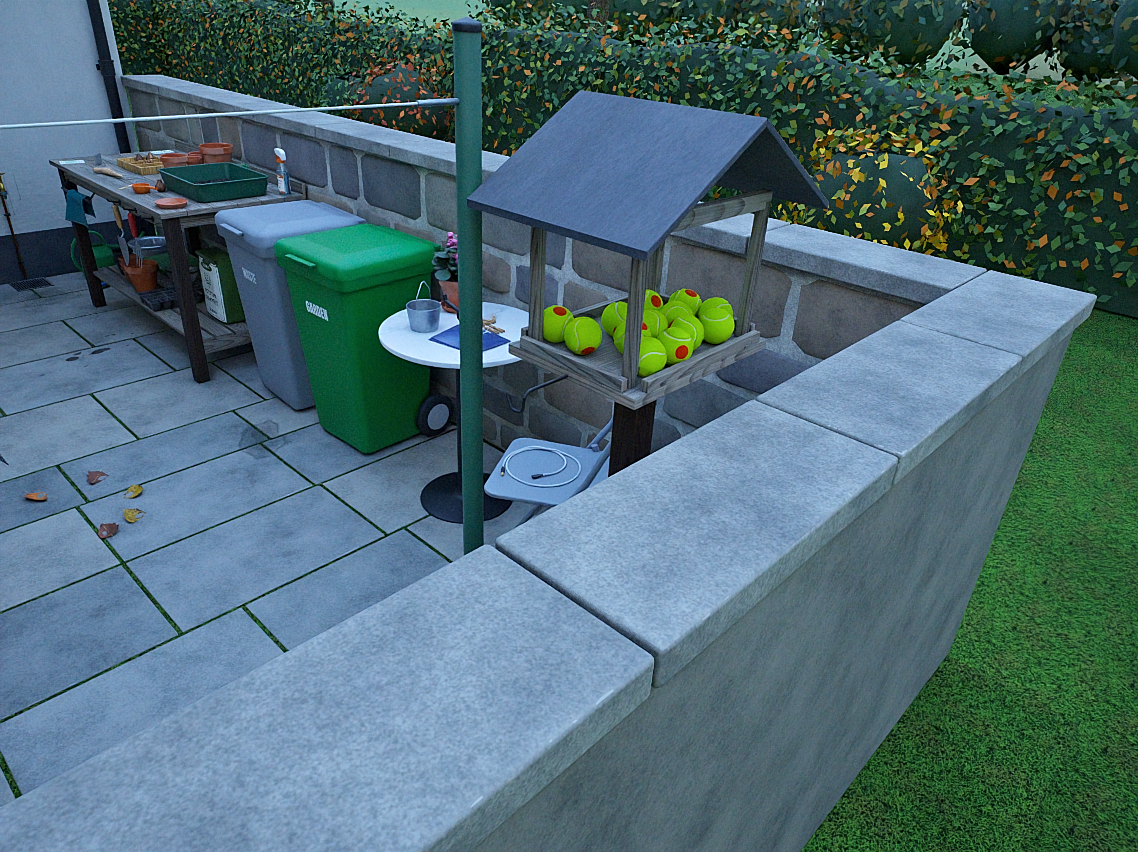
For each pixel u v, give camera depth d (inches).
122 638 93.83
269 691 28.31
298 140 150.71
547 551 36.30
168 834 23.40
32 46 183.57
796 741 56.57
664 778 38.98
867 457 45.56
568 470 98.39
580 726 28.12
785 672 47.79
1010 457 78.30
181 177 155.17
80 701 85.42
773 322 91.34
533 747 26.77
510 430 133.57
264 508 118.47
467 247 53.25
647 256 41.71
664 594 34.07
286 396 144.87
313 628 96.89
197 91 177.83
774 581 37.67
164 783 24.87
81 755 79.54
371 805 24.56
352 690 28.54
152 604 99.18
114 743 80.97
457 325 111.06
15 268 197.37
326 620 98.22
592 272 108.48
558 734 27.37
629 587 34.36
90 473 123.25
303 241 121.50
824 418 49.69
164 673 89.44
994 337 64.09
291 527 114.67
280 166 159.24
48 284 197.77
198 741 26.31
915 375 56.42
